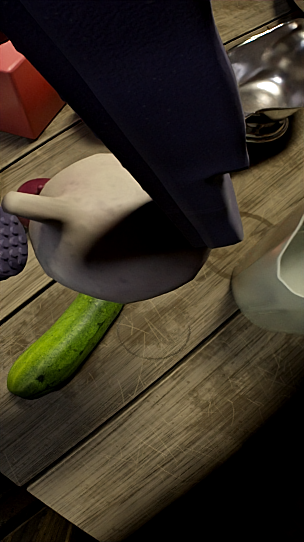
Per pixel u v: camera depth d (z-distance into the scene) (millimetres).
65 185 101
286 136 437
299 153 433
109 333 361
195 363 361
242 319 376
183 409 348
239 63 383
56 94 383
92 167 103
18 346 350
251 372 363
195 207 64
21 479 317
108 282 103
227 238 83
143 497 323
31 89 331
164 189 58
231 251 393
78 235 96
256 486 373
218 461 338
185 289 378
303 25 359
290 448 401
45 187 110
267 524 301
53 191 103
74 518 312
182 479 331
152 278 105
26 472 320
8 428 329
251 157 424
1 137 404
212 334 384
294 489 324
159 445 338
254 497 355
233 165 51
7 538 813
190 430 344
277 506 316
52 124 414
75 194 96
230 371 361
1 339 350
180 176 53
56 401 340
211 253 390
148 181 55
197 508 324
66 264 103
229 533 323
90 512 315
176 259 104
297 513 289
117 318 365
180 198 60
